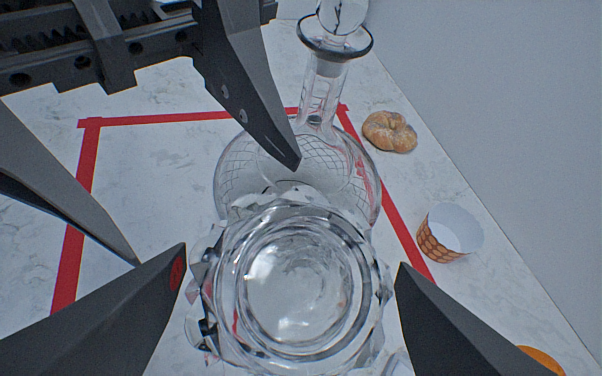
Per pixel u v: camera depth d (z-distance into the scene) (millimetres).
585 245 342
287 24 710
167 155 427
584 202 338
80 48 114
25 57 106
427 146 526
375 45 685
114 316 61
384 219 419
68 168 390
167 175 407
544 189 376
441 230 417
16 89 107
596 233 331
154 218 367
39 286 304
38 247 327
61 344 51
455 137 500
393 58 629
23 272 310
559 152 355
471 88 458
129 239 347
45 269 315
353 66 645
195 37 141
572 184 347
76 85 128
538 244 392
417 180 474
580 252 348
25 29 102
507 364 58
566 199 354
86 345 54
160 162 418
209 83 157
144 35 124
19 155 81
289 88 564
